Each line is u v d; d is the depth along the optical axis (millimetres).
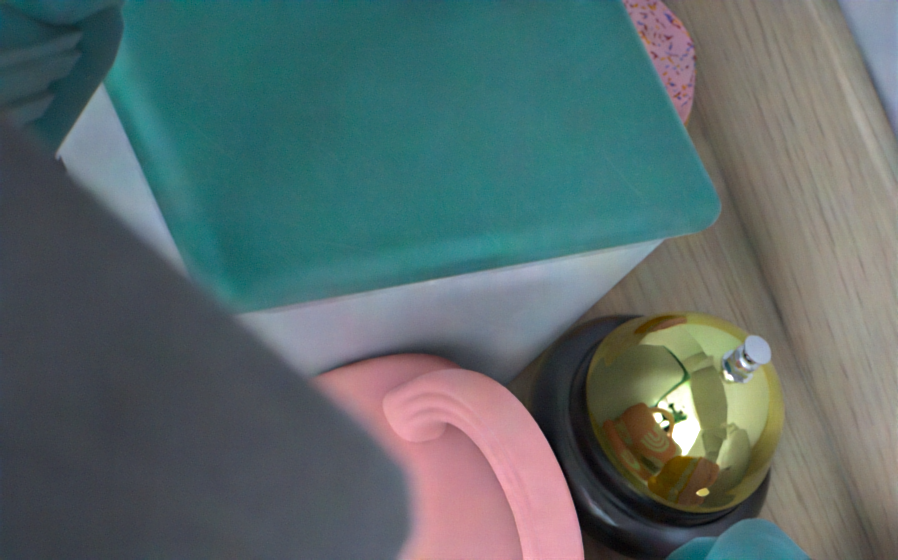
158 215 261
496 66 301
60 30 123
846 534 467
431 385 294
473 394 284
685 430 381
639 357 385
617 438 388
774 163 471
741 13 469
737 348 381
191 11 263
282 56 271
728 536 140
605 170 308
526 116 300
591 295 346
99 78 132
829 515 466
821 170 454
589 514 397
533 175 296
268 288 254
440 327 319
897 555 461
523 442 279
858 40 454
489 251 285
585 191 302
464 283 298
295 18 276
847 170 445
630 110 318
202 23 264
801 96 454
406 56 288
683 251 472
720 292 474
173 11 261
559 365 406
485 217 285
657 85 326
